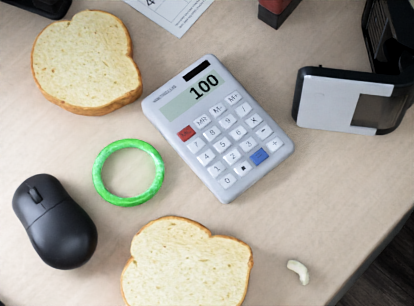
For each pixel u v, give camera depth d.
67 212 0.778
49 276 0.793
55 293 0.786
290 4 0.879
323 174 0.826
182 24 0.901
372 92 0.751
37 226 0.777
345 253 0.793
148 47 0.892
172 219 0.789
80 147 0.846
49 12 0.904
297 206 0.814
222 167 0.815
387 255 1.547
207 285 0.763
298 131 0.846
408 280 1.527
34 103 0.868
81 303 0.781
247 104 0.840
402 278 1.529
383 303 1.511
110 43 0.870
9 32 0.905
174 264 0.771
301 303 0.775
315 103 0.789
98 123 0.857
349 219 0.807
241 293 0.759
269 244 0.799
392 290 1.520
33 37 0.901
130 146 0.839
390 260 1.543
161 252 0.777
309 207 0.813
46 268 0.796
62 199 0.787
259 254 0.795
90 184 0.830
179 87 0.849
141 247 0.779
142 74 0.879
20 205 0.794
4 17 0.913
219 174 0.815
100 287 0.787
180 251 0.776
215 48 0.889
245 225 0.807
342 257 0.792
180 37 0.895
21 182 0.833
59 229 0.772
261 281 0.784
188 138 0.828
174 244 0.779
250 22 0.901
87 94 0.847
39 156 0.844
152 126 0.854
